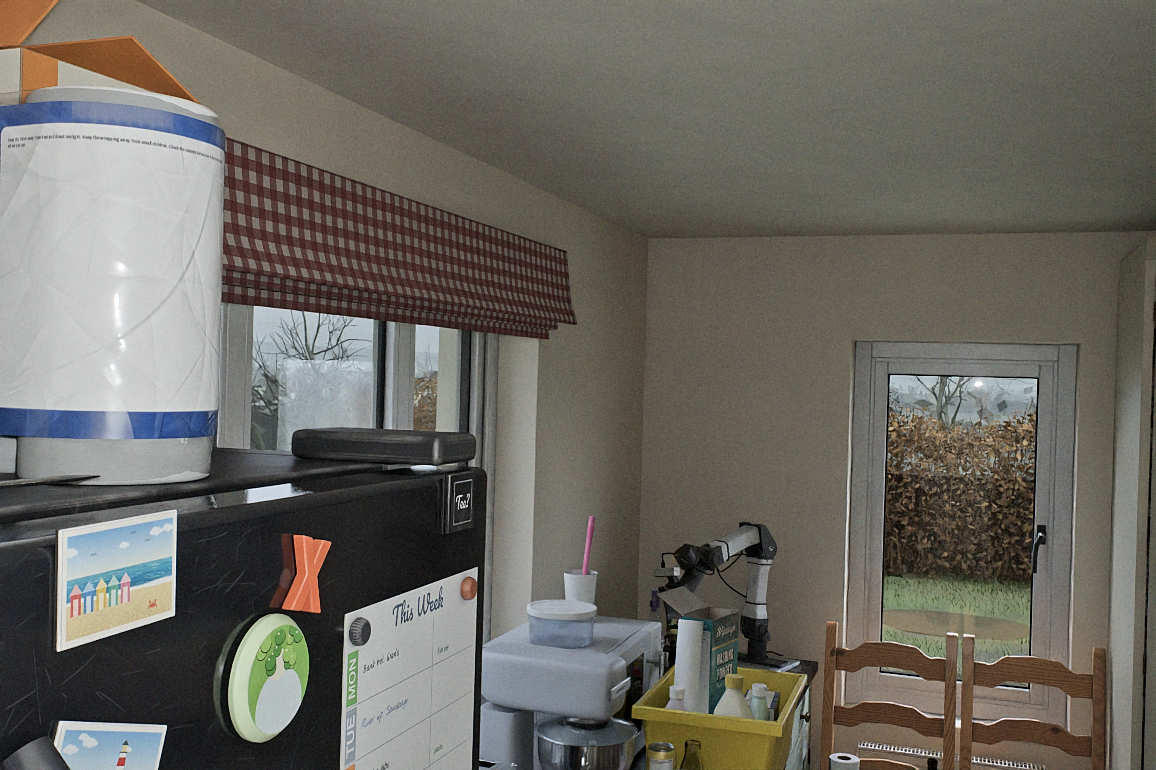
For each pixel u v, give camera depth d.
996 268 3.730
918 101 2.034
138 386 0.697
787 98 2.036
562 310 3.045
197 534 0.605
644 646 2.883
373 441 0.924
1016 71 1.828
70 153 0.685
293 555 0.692
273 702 0.656
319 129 2.050
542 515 3.175
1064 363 3.770
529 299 2.837
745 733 2.523
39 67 0.871
